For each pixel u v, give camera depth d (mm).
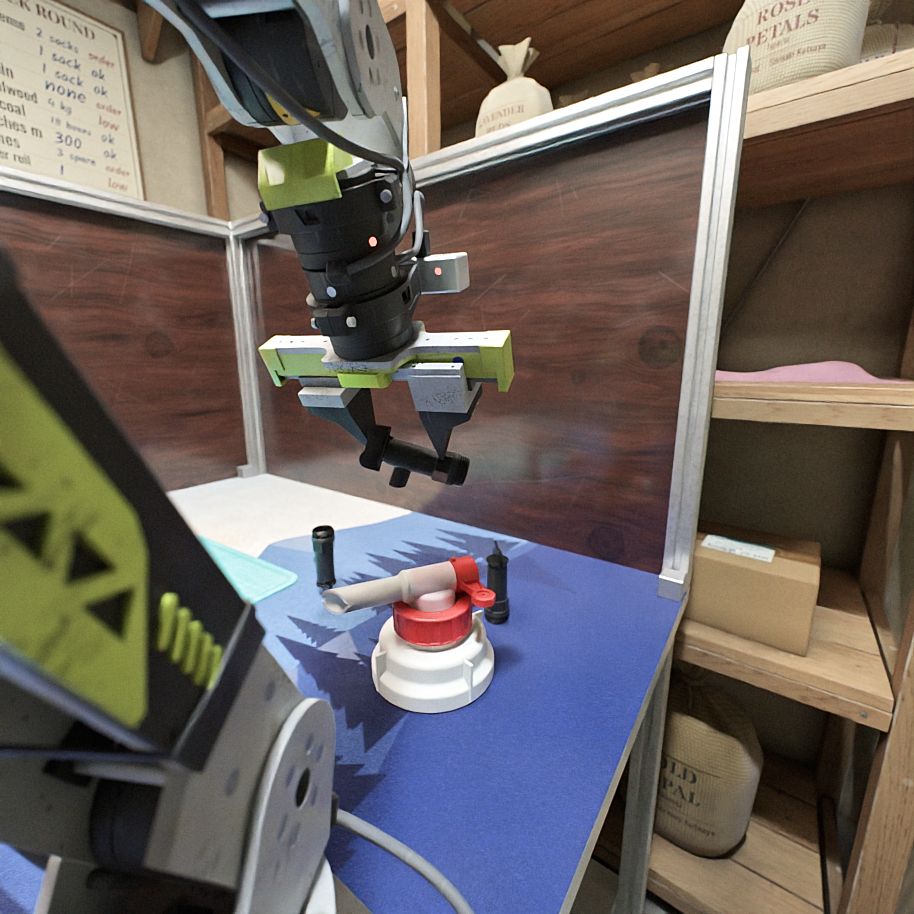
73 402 75
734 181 455
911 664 556
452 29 878
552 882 247
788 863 836
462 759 323
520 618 498
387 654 380
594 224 567
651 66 865
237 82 199
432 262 323
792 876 815
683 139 497
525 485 692
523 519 705
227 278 1019
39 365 70
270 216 249
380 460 354
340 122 259
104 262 833
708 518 1076
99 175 1115
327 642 456
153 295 904
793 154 675
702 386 502
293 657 433
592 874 705
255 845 132
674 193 511
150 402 923
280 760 143
